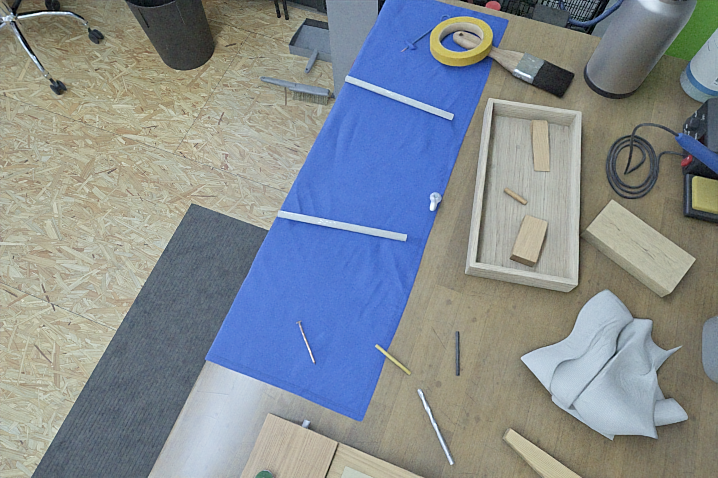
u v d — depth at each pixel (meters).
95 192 1.796
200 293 1.631
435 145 0.792
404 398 0.638
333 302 0.690
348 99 0.829
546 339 0.667
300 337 0.671
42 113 1.943
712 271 0.703
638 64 0.753
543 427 0.622
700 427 0.620
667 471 0.600
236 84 1.990
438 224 0.737
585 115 0.814
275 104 1.948
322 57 2.016
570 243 0.697
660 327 0.671
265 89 1.978
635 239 0.698
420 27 0.895
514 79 0.846
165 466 0.609
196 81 1.999
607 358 0.596
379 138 0.799
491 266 0.673
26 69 2.035
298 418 0.630
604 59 0.782
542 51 0.871
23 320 1.607
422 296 0.693
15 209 1.772
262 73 2.012
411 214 0.743
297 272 0.708
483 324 0.676
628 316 0.646
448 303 0.688
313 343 0.667
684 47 1.090
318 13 2.142
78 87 1.993
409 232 0.732
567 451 0.611
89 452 1.439
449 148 0.790
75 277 1.665
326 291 0.696
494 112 0.806
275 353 0.662
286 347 0.665
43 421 1.481
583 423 0.623
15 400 1.506
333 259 0.716
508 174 0.766
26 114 1.942
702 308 0.681
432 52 0.857
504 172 0.768
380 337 0.669
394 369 0.653
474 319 0.679
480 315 0.681
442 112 0.805
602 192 0.756
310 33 2.091
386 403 0.636
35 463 1.434
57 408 1.495
